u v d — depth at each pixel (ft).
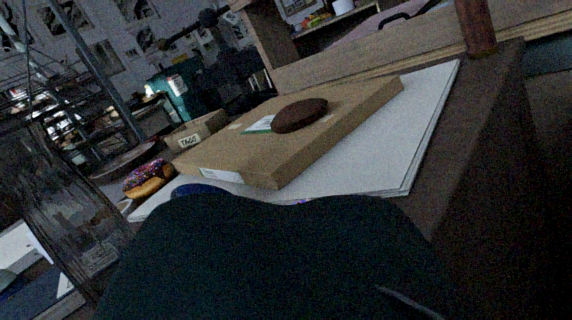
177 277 0.178
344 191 1.279
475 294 1.277
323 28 11.722
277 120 1.872
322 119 1.820
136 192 2.386
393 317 0.178
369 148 1.499
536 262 1.957
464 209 1.224
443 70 1.950
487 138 1.341
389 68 2.725
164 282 0.179
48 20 17.806
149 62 21.393
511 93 1.831
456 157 1.204
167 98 19.903
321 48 12.171
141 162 3.538
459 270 1.151
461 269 1.164
